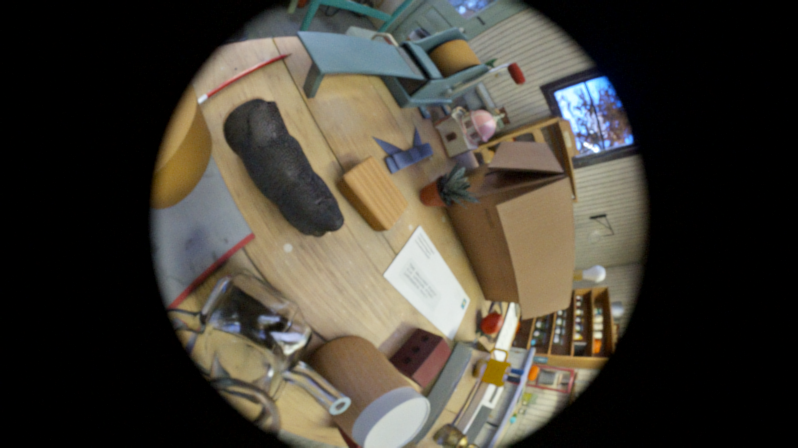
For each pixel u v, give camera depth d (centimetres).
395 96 28.9
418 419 9.1
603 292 108.8
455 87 30.8
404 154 26.9
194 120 5.8
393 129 27.8
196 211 9.1
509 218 21.8
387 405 8.2
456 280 33.0
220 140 10.9
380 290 21.7
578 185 138.4
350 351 14.4
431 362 18.7
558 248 20.6
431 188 26.6
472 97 132.5
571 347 93.3
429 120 36.3
